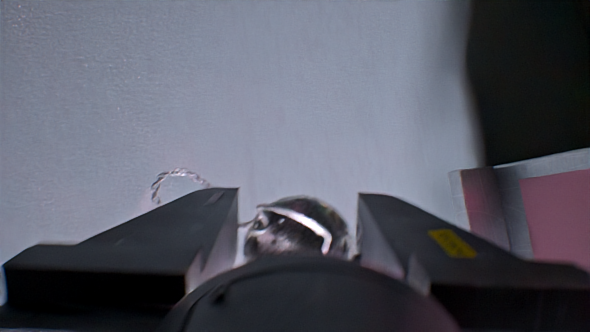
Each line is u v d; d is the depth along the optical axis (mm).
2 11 277
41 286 81
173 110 310
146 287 81
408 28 411
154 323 75
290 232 152
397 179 377
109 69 297
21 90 274
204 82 323
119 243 94
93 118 288
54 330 72
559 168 325
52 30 287
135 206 289
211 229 120
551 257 332
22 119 271
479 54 443
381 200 154
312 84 359
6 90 271
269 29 352
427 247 114
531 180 343
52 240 267
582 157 310
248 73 338
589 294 81
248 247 157
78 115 285
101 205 281
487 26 455
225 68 331
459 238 122
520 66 465
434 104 408
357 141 367
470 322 82
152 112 304
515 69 461
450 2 440
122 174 289
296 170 340
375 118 379
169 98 310
